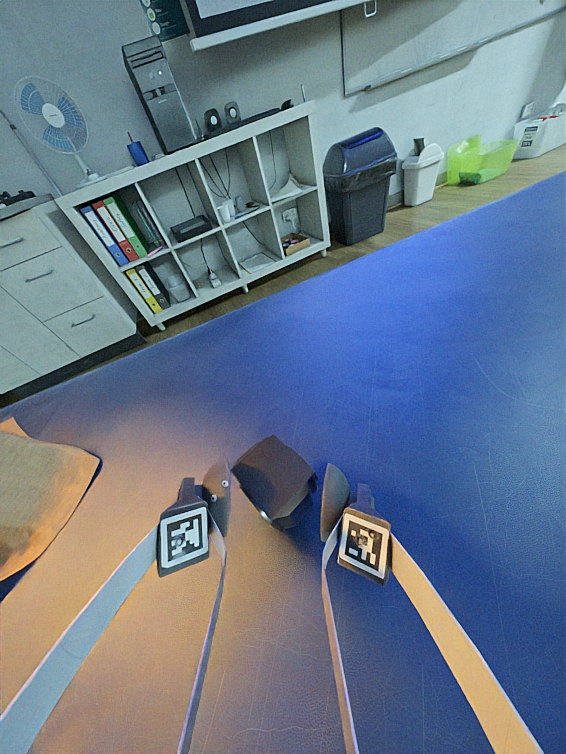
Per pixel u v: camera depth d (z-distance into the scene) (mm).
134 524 193
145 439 249
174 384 299
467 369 210
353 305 314
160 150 1577
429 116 2036
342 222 1951
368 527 102
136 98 1418
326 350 271
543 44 2032
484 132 2286
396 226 2074
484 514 143
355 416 207
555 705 98
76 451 243
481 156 2406
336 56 1621
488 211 390
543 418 169
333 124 1830
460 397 195
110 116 1422
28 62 1226
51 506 216
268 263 1902
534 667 105
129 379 332
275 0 1137
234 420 238
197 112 1539
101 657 144
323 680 117
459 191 2226
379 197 1867
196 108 1527
